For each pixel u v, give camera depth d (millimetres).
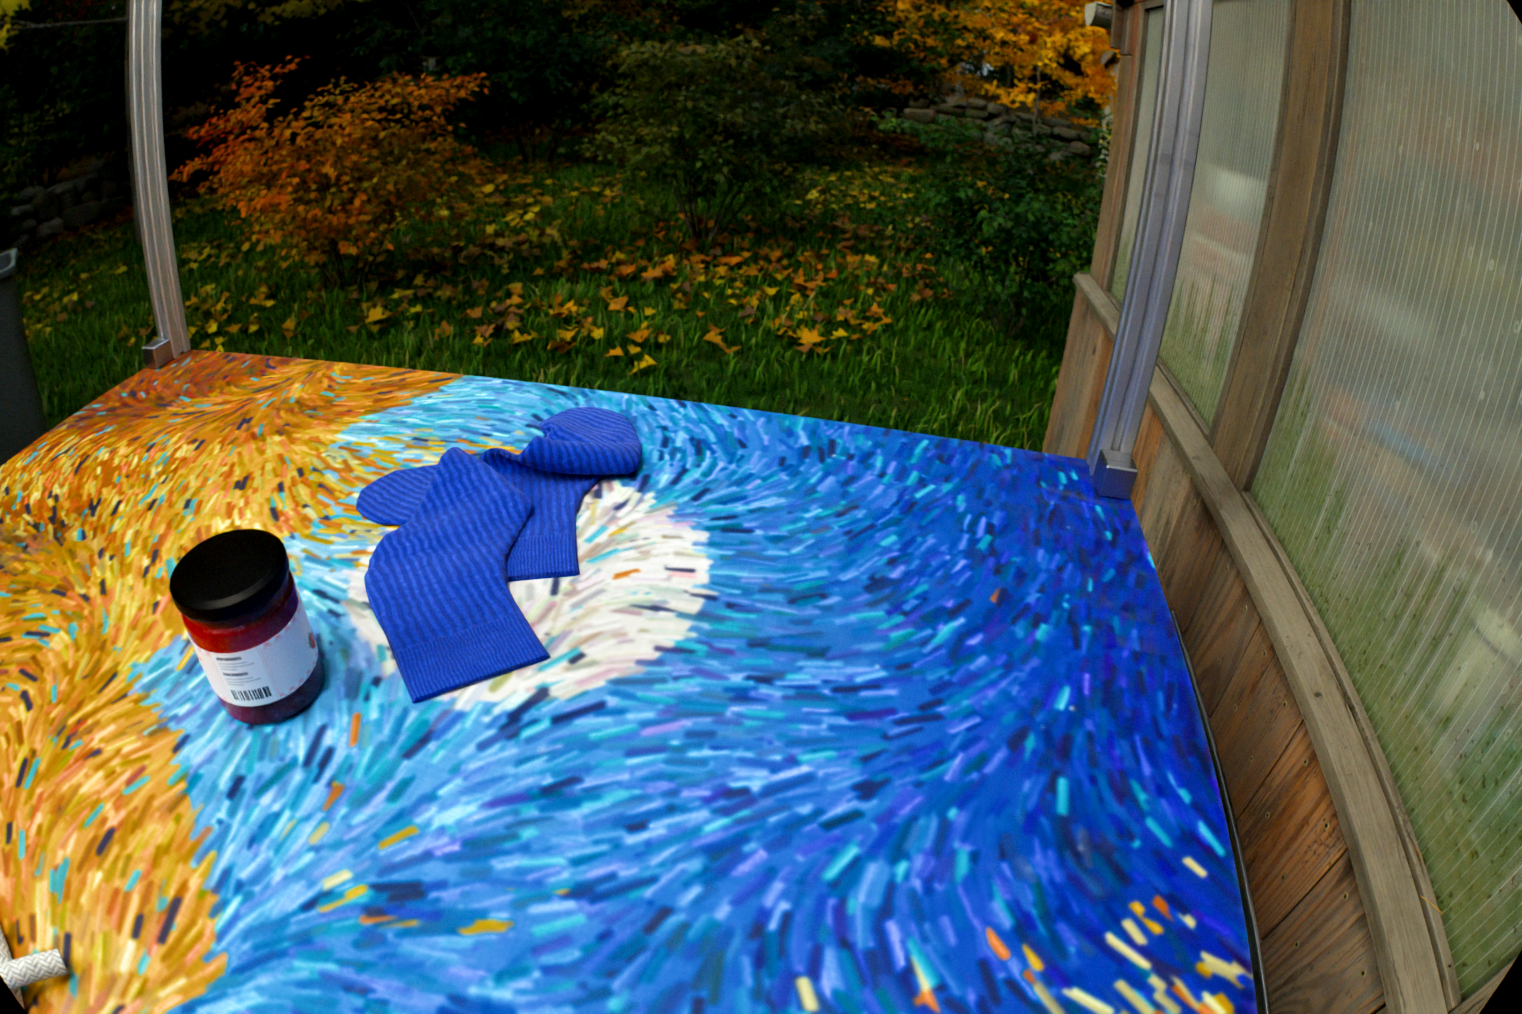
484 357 2964
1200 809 316
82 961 188
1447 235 382
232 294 3660
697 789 332
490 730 351
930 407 2680
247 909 242
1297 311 629
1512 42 254
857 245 4801
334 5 6963
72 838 239
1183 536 843
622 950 259
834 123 4172
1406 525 437
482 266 3997
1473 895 260
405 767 324
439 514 488
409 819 300
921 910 280
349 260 4065
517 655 391
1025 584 472
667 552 484
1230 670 658
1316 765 464
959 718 375
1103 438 577
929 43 8264
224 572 308
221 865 256
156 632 372
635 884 287
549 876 286
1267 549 647
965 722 372
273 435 587
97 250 5321
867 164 8158
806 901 284
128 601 390
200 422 603
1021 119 11677
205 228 5626
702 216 5027
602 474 554
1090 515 545
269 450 565
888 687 393
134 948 206
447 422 617
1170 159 462
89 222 6961
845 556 490
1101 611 450
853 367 3024
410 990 230
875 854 305
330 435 591
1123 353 541
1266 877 485
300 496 510
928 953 262
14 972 153
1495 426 334
